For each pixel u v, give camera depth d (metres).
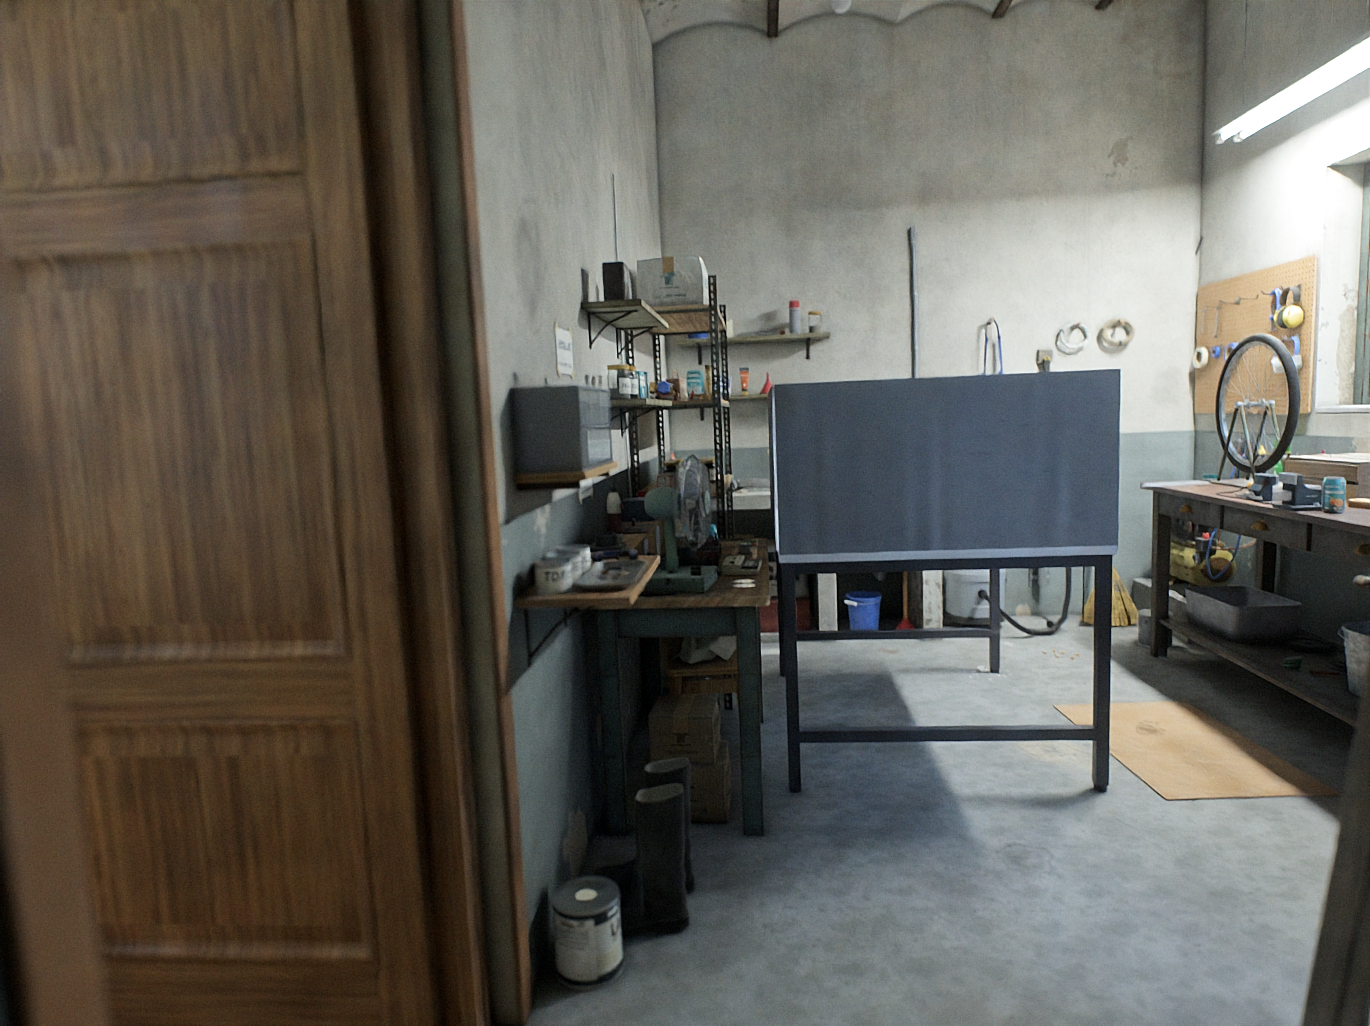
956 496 2.770
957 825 2.679
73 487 1.712
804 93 4.999
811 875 2.428
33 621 0.653
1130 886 2.306
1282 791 2.799
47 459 1.710
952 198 4.995
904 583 4.856
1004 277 5.021
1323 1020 1.381
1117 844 2.525
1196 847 2.489
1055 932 2.121
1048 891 2.299
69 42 1.605
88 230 1.643
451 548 1.717
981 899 2.275
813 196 5.063
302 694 1.718
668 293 3.675
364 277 1.605
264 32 1.574
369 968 1.778
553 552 2.313
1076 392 2.704
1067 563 2.785
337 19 1.553
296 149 1.584
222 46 1.580
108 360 1.673
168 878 1.798
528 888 1.979
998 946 2.076
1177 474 5.064
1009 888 2.321
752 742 2.628
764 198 5.090
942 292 5.063
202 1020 1.829
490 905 1.849
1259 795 2.778
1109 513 2.739
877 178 5.019
